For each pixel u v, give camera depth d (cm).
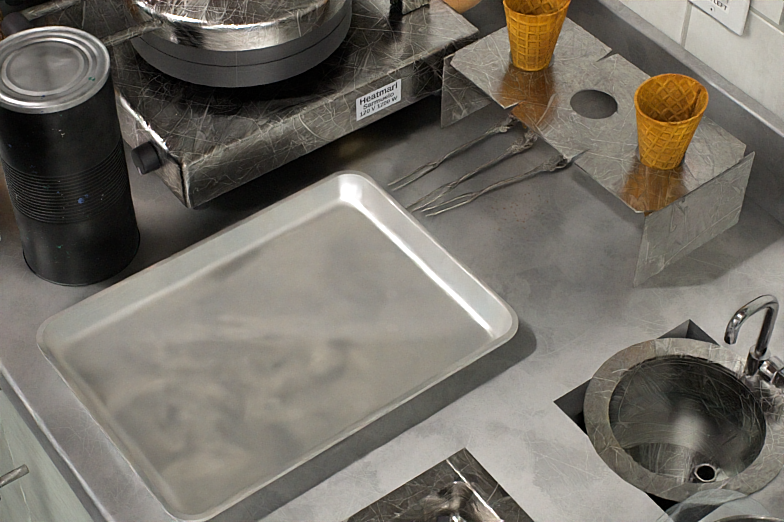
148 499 112.9
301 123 133.0
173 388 120.1
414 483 113.8
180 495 113.1
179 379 120.8
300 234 132.1
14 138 116.5
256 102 133.0
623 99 132.0
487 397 119.8
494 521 112.6
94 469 114.8
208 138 129.7
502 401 119.5
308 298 126.9
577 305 126.6
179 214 133.9
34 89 115.1
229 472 114.5
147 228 132.7
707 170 125.7
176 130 130.4
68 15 141.5
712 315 125.9
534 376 121.3
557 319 125.5
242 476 114.3
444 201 135.2
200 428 117.4
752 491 113.4
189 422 117.8
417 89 140.0
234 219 133.5
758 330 124.8
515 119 141.8
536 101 131.7
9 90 114.9
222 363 121.9
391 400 119.4
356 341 123.6
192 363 121.9
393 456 115.8
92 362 122.0
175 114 131.8
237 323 124.9
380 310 126.0
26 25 125.7
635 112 130.8
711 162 126.4
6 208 134.3
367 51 138.0
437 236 132.1
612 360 122.2
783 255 130.7
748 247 131.4
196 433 117.1
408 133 141.5
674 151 124.0
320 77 135.4
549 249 131.1
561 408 121.2
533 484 114.0
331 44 134.2
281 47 129.7
